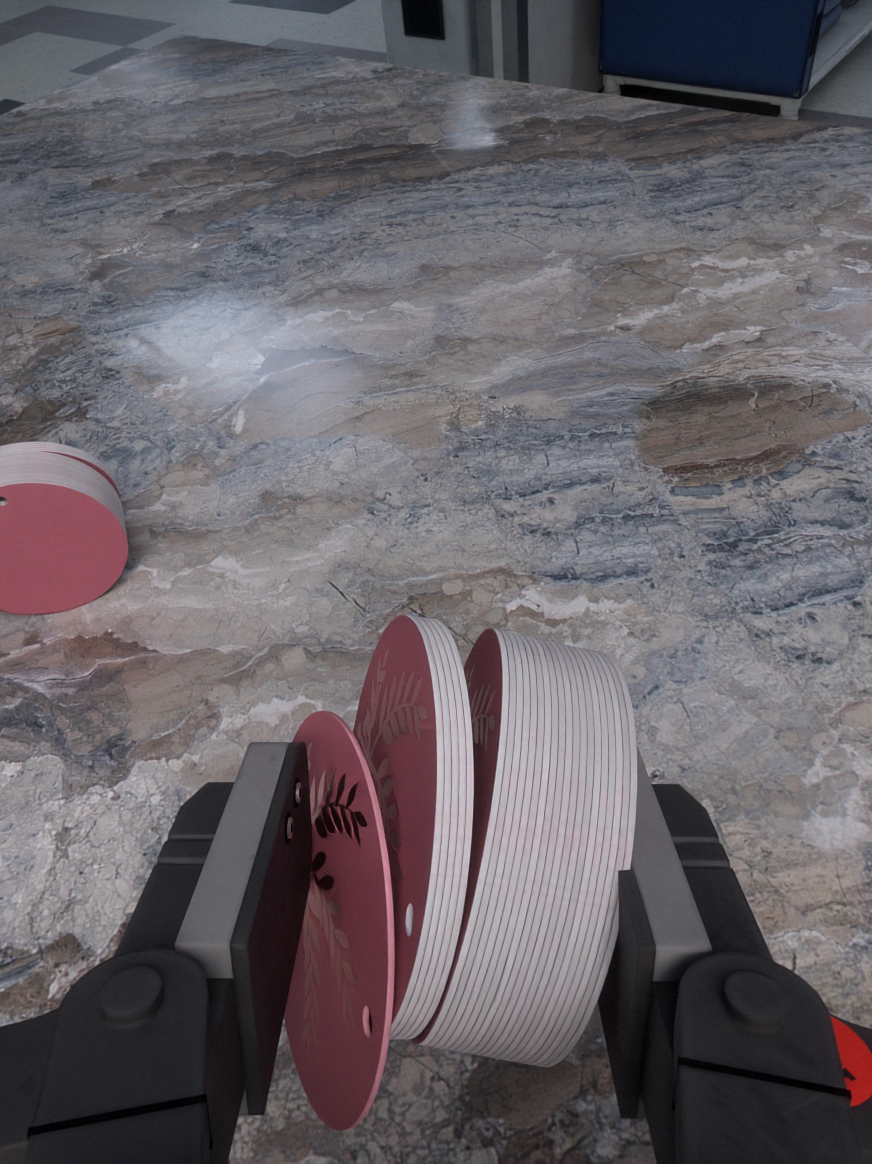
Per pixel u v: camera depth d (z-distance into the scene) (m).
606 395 0.330
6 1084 0.073
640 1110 0.089
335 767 0.114
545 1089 0.178
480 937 0.090
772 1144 0.063
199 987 0.076
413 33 2.556
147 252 0.445
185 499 0.313
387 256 0.419
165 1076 0.068
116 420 0.350
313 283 0.408
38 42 3.946
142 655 0.266
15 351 0.392
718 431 0.310
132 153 0.535
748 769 0.222
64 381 0.372
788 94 2.229
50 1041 0.077
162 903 0.092
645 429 0.315
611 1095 0.177
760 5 2.143
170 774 0.237
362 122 0.534
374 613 0.268
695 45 2.283
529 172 0.465
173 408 0.351
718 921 0.090
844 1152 0.063
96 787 0.236
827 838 0.208
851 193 0.416
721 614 0.255
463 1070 0.182
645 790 0.103
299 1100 0.181
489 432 0.322
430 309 0.383
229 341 0.381
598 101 0.520
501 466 0.309
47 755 0.245
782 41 2.163
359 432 0.329
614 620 0.258
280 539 0.294
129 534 0.303
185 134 0.548
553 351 0.353
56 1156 0.063
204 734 0.244
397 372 0.353
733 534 0.276
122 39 3.860
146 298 0.413
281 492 0.311
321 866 0.118
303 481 0.313
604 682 0.104
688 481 0.294
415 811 0.097
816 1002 0.075
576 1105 0.176
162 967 0.078
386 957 0.095
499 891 0.090
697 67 2.313
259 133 0.537
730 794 0.217
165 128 0.558
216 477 0.320
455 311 0.380
